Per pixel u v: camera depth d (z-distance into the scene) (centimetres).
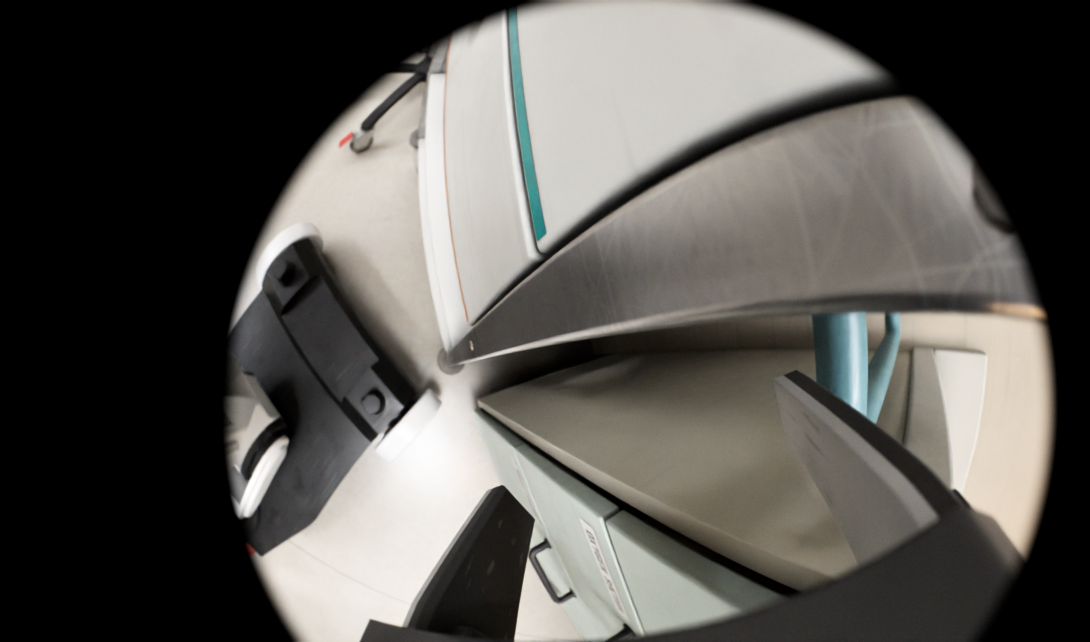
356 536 53.7
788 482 15.1
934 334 28.9
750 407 26.8
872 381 13.7
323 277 33.5
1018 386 18.7
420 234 58.5
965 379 25.4
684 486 17.3
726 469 18.0
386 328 57.5
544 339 9.1
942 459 10.8
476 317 18.3
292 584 35.9
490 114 7.9
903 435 15.5
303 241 27.9
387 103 31.1
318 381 37.3
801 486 14.4
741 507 14.2
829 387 9.1
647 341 79.0
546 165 6.2
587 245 5.8
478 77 7.8
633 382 46.7
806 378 6.7
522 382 75.3
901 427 16.4
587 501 21.3
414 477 65.6
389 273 55.4
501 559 7.7
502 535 8.2
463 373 72.6
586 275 6.2
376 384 43.4
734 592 11.5
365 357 42.7
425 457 67.5
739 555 12.5
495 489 9.2
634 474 19.8
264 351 26.9
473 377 74.5
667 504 16.0
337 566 48.4
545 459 30.1
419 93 41.6
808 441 6.4
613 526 18.1
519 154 7.5
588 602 38.8
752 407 26.7
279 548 35.1
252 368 24.9
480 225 12.0
